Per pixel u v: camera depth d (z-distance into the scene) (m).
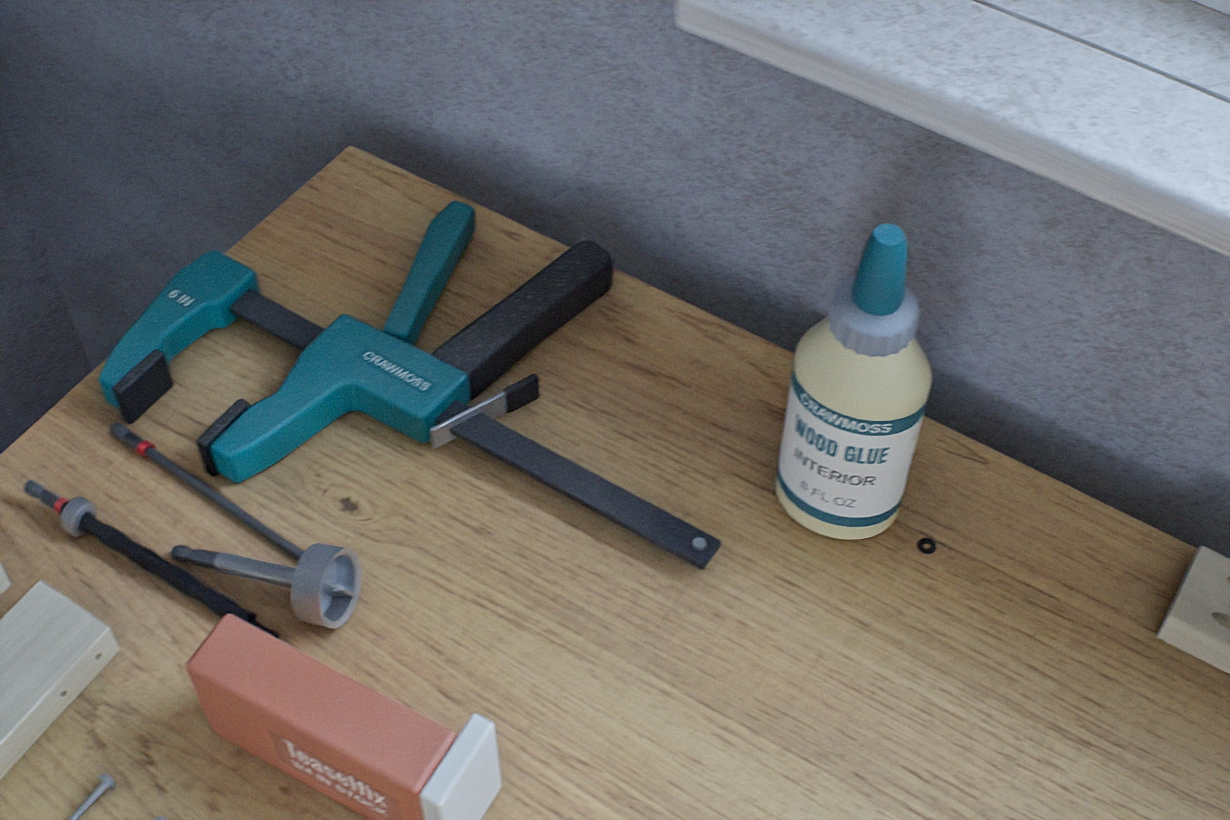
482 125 0.832
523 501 0.689
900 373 0.597
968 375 0.743
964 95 0.553
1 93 1.145
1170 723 0.615
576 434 0.715
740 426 0.719
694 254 0.802
